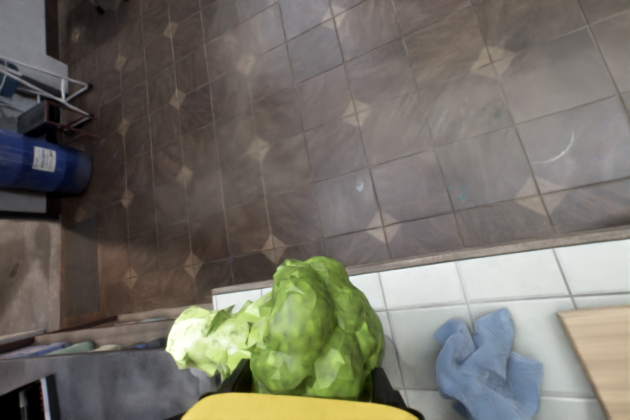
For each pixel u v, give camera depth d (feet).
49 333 4.755
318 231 4.571
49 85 7.990
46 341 4.564
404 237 4.011
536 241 1.170
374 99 4.432
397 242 4.043
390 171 4.201
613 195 3.163
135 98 7.034
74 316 7.021
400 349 1.335
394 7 4.479
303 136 4.891
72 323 7.019
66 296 7.229
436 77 4.079
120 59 7.494
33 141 6.502
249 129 5.408
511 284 1.187
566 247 1.131
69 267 7.342
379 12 4.568
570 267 1.118
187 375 1.807
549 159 3.425
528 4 3.716
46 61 8.086
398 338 1.344
